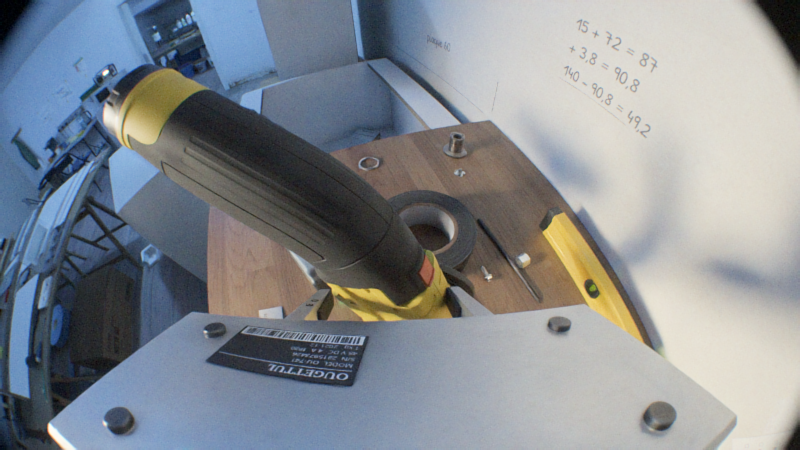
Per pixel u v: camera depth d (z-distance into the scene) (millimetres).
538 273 372
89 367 944
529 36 329
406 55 831
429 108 659
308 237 96
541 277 368
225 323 63
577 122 341
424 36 650
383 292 123
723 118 111
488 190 455
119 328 1102
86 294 1063
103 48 1290
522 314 67
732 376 126
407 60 844
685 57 117
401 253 114
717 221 162
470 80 567
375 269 110
